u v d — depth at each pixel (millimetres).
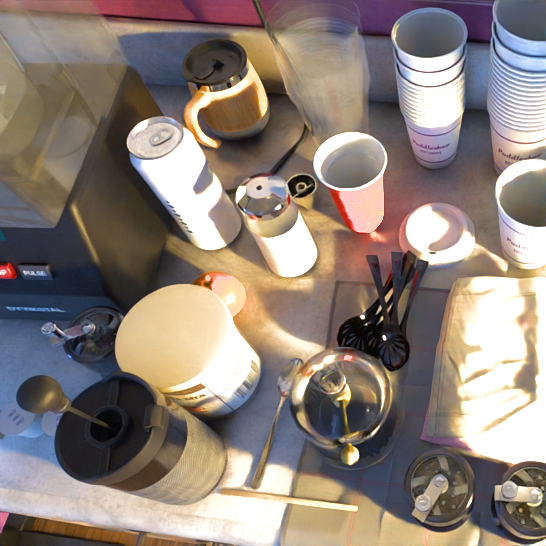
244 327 656
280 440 596
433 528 540
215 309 529
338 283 678
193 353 510
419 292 670
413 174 750
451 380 598
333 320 656
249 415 609
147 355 510
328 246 703
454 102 648
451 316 633
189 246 708
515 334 617
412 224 697
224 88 698
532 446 567
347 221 689
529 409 577
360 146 652
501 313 629
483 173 748
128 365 506
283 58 672
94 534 1413
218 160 769
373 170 676
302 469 581
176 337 517
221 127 746
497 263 686
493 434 569
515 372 596
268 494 572
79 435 454
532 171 629
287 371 625
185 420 501
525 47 542
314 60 755
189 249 706
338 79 779
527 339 612
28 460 593
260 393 620
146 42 765
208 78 703
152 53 781
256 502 569
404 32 625
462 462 502
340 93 801
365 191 624
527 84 575
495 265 685
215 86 693
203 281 625
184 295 536
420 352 636
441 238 690
